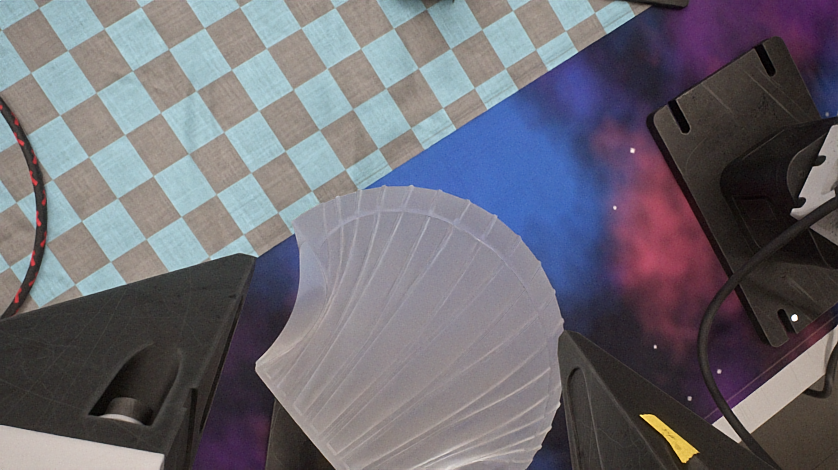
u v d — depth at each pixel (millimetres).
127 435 65
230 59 356
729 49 414
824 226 336
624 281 409
